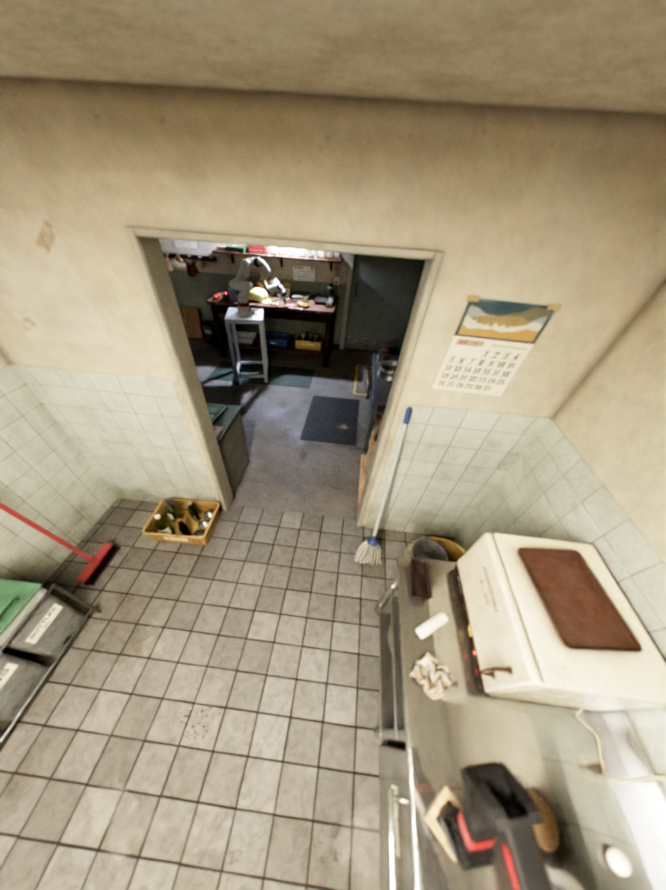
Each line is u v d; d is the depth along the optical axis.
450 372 1.303
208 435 1.838
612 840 0.762
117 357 1.435
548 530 1.333
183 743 1.391
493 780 0.593
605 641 0.811
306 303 3.917
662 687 0.742
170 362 1.423
